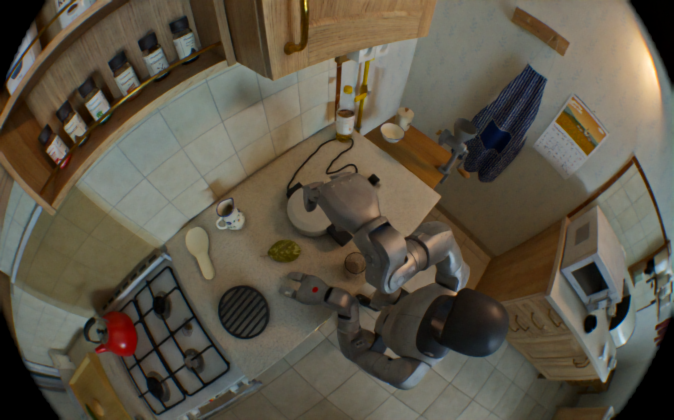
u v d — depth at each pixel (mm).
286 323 598
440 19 818
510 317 980
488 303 263
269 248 719
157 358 486
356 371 1194
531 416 707
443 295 444
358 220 297
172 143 502
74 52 111
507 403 894
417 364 365
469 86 982
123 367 406
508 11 517
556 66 507
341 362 1225
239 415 928
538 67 593
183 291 646
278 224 765
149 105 252
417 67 1155
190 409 404
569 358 574
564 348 615
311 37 271
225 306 592
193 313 598
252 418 931
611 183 480
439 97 1187
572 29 306
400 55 1028
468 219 1614
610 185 489
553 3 295
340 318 526
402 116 962
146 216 557
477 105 1019
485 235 1546
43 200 118
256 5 191
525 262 1034
